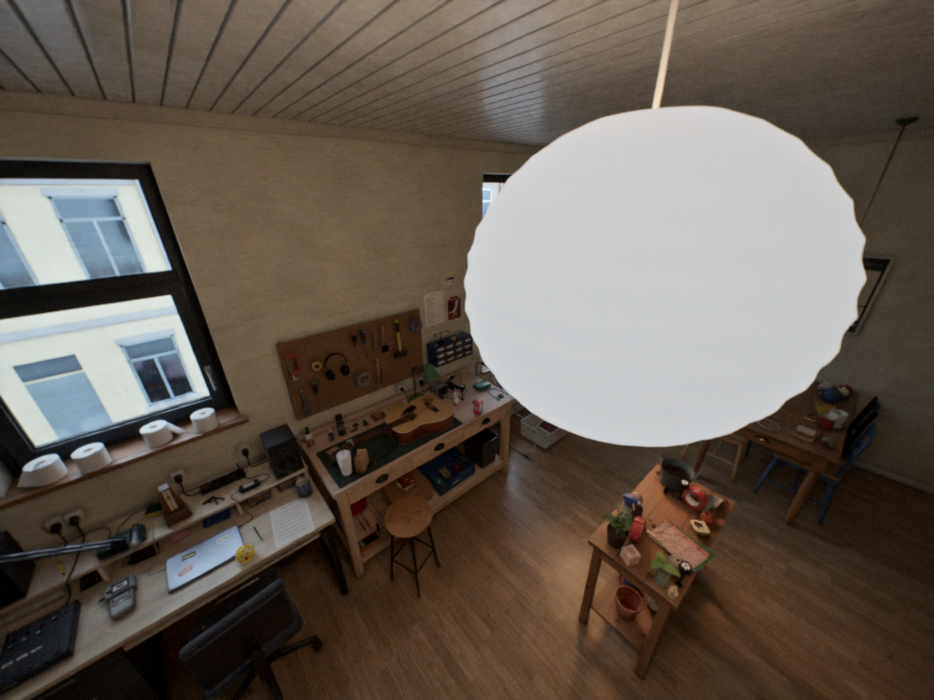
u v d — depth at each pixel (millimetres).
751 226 264
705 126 298
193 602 1669
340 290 2390
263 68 1127
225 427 2136
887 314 2974
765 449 3642
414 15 815
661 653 2050
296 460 2230
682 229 270
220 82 1253
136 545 1645
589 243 294
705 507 2049
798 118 2095
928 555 2565
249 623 1489
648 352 292
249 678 1881
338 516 2770
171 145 1638
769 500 3044
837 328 293
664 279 274
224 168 1789
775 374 292
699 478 3291
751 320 272
